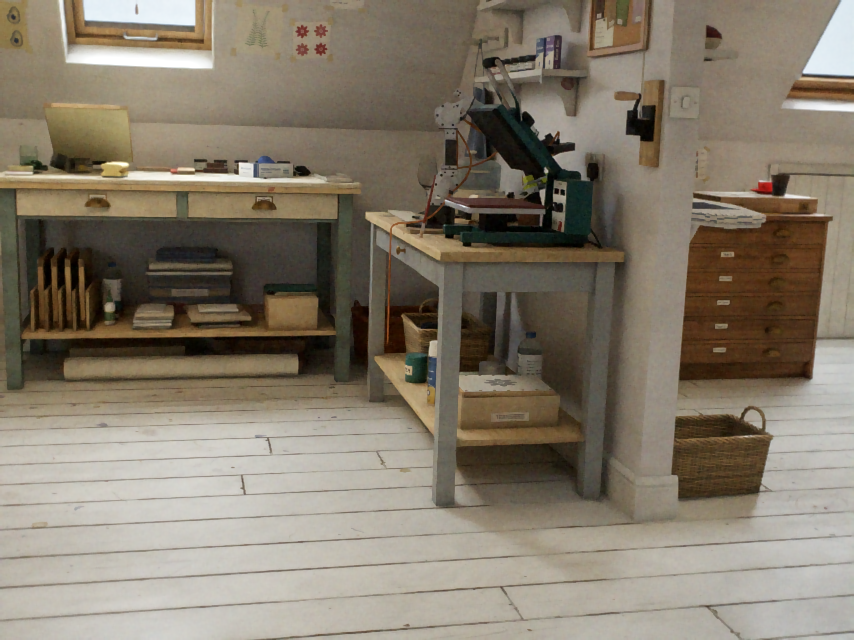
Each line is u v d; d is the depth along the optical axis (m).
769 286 4.864
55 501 3.123
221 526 2.973
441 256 3.022
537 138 3.246
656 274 3.004
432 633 2.389
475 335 3.997
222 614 2.447
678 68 2.904
